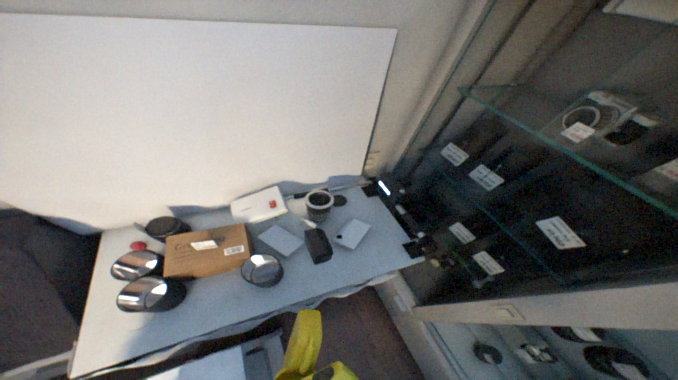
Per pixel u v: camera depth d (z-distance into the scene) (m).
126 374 1.138
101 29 0.298
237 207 0.627
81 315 0.536
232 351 0.547
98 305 0.496
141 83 0.362
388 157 0.831
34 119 0.356
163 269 0.509
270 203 0.604
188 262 0.493
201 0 0.308
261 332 1.318
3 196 0.443
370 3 0.375
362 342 1.335
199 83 0.389
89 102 0.361
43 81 0.322
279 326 1.307
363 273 0.607
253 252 0.586
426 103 0.593
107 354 0.442
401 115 0.648
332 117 0.546
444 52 0.499
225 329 0.516
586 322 0.414
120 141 0.428
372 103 0.550
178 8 0.307
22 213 0.528
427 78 0.557
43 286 0.475
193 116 0.434
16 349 0.479
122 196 0.537
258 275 0.564
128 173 0.491
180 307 0.509
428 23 0.436
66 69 0.319
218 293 0.537
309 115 0.519
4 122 0.346
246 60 0.384
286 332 1.330
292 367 0.309
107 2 0.282
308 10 0.356
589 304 0.400
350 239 0.651
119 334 0.465
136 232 0.620
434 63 0.523
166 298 0.454
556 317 0.462
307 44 0.394
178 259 0.496
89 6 0.281
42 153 0.401
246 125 0.487
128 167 0.479
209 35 0.340
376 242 0.676
